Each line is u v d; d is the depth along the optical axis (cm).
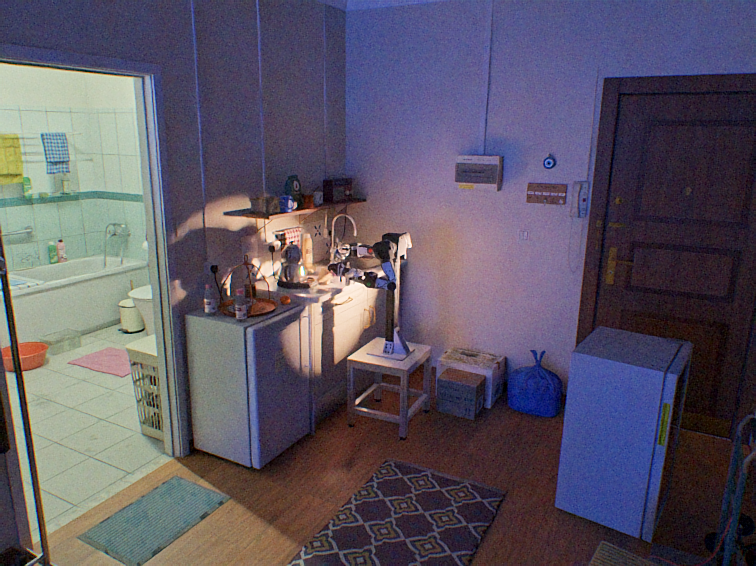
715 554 256.0
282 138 378.6
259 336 300.7
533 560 257.6
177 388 323.8
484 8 376.9
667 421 252.7
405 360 359.1
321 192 410.2
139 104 289.9
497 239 406.0
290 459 334.6
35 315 486.9
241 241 355.8
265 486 308.8
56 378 439.2
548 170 379.5
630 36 340.9
